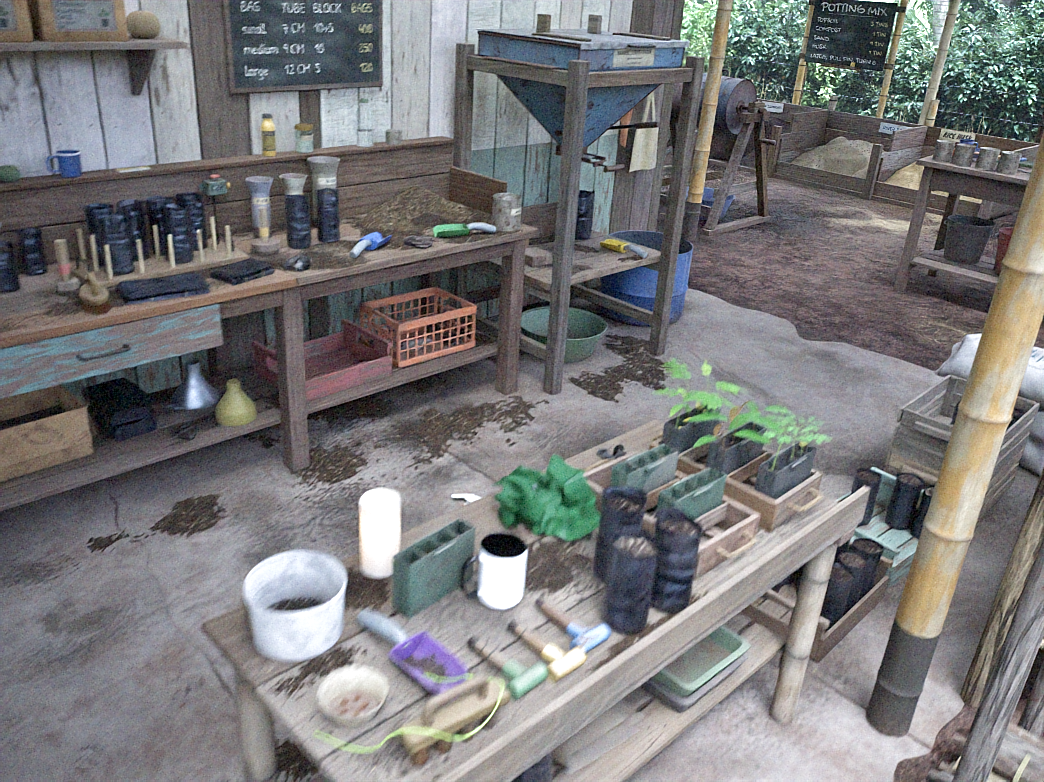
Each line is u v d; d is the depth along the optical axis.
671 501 1.790
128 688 2.254
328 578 1.612
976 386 1.861
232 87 3.244
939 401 3.457
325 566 1.606
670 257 4.188
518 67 3.585
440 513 3.046
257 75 3.292
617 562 1.562
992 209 7.321
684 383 4.129
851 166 8.354
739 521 1.900
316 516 2.988
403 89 3.774
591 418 3.754
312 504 3.051
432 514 3.038
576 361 4.275
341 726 1.390
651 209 5.258
